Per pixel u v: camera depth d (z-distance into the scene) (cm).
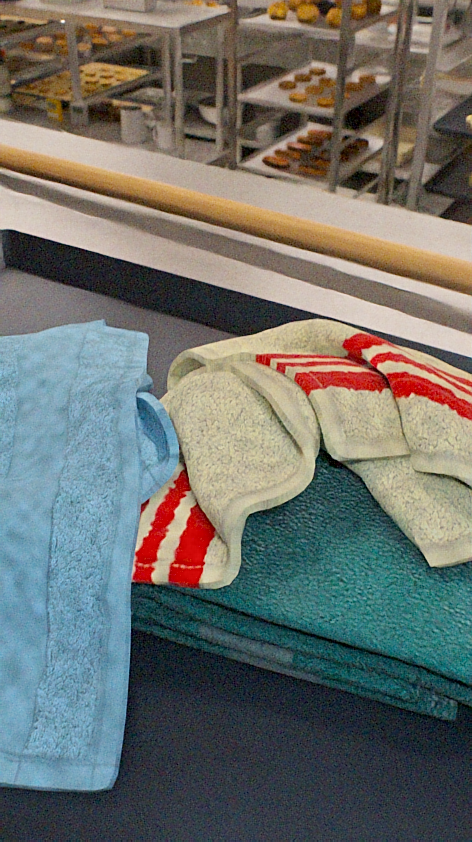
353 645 29.5
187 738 30.1
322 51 418.1
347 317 57.4
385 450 33.5
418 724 30.6
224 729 30.4
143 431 37.1
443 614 30.0
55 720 29.7
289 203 73.8
